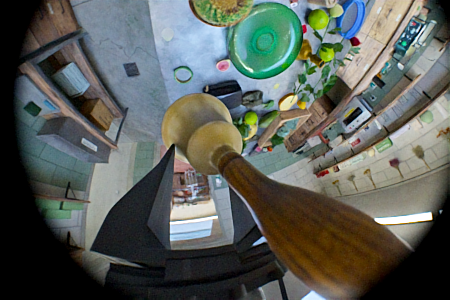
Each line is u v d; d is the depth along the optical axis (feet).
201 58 1.005
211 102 0.366
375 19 1.838
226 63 1.060
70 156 1.304
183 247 2.959
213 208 13.984
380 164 2.949
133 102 3.985
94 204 2.411
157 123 5.565
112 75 2.715
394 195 1.603
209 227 10.593
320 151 7.172
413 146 1.561
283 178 6.828
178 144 0.266
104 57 2.146
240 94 1.241
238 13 0.425
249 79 1.394
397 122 2.382
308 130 6.286
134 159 5.465
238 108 1.778
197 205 13.776
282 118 2.114
